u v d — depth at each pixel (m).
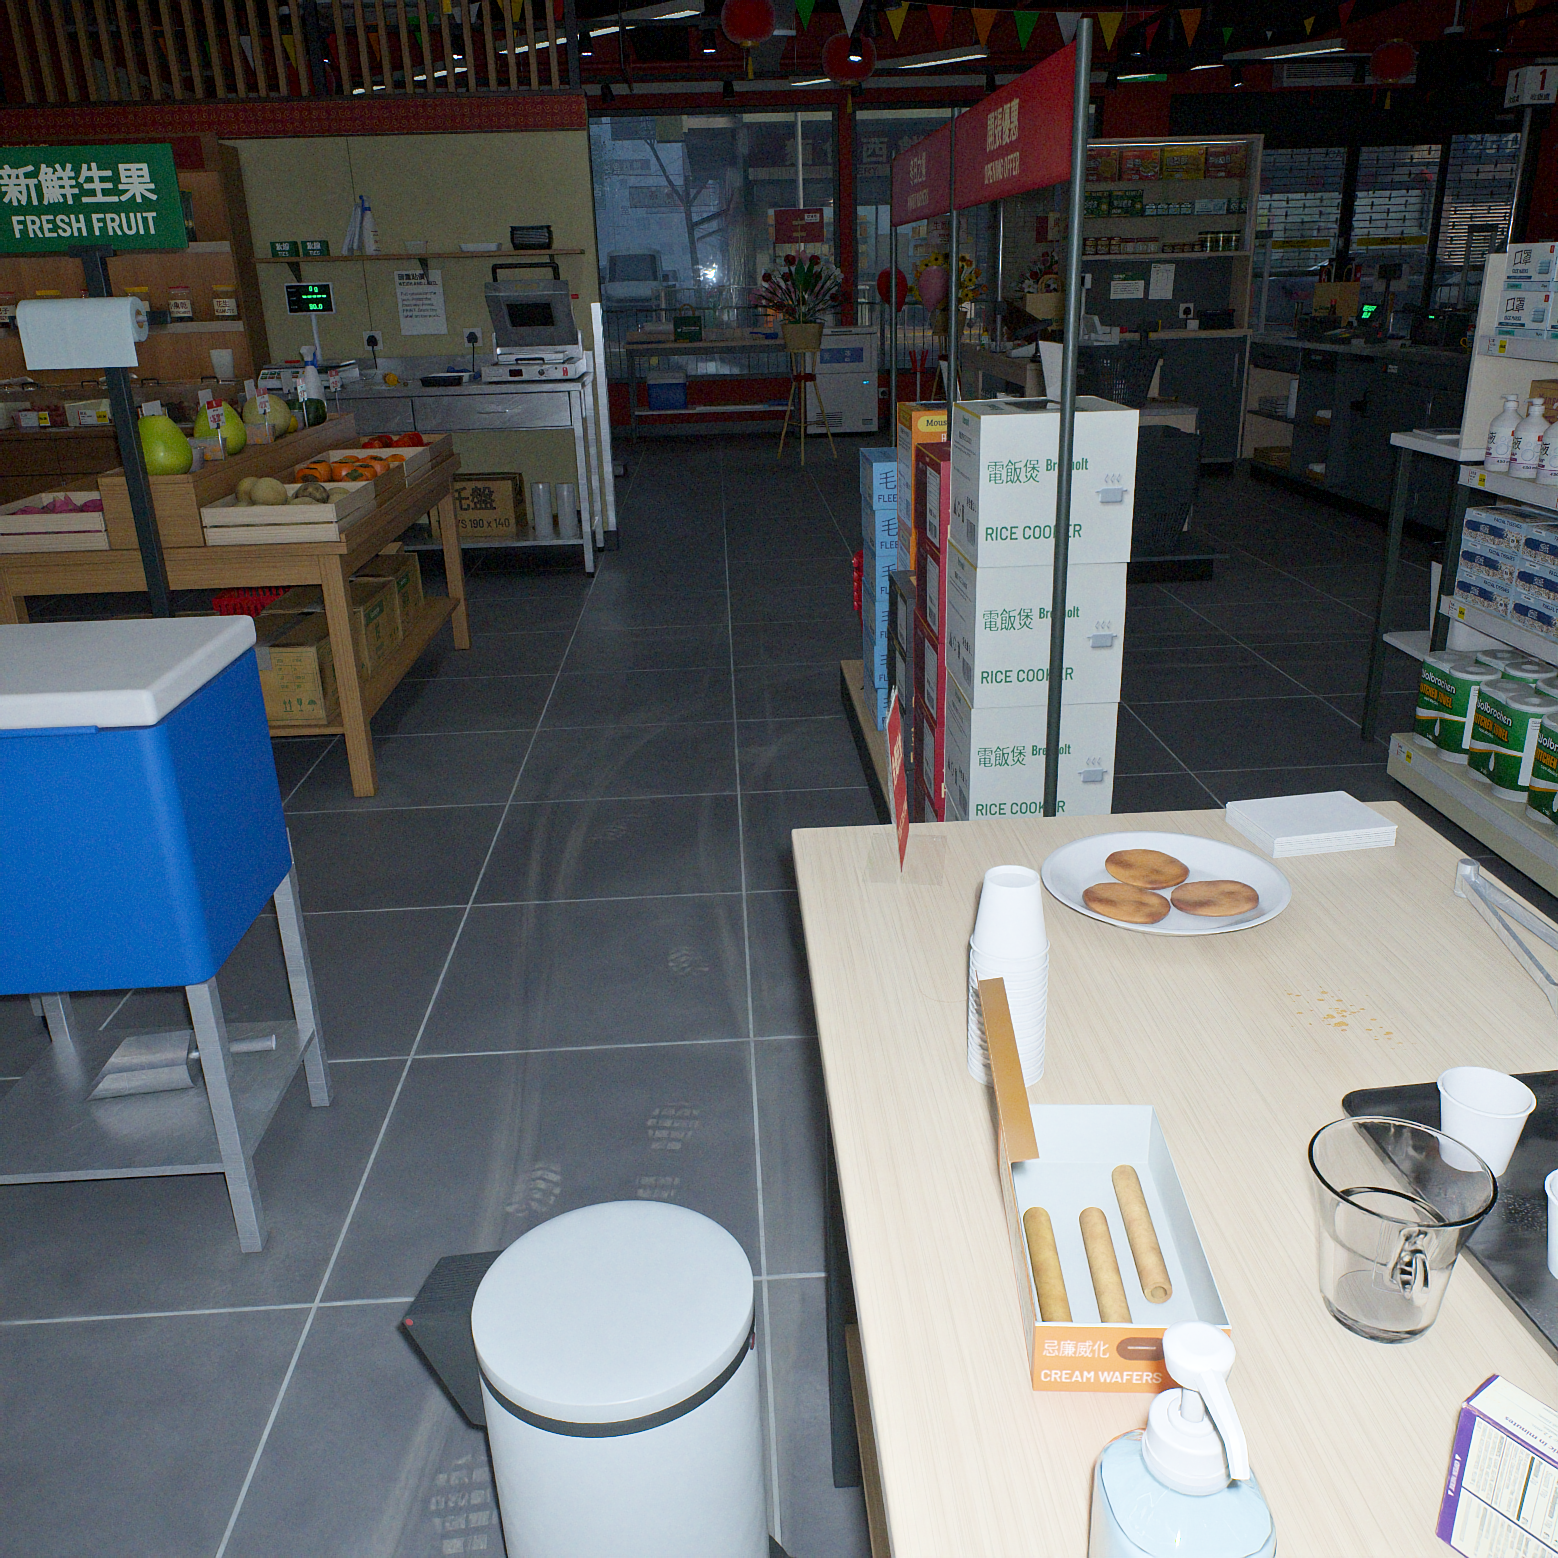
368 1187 2.051
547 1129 2.178
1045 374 2.216
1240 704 4.157
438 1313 1.226
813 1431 1.595
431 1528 1.486
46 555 3.326
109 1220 1.996
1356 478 7.138
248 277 6.164
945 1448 0.605
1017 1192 0.768
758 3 6.773
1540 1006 0.944
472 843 3.300
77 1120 1.974
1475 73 9.625
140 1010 2.578
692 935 2.805
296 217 6.213
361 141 6.116
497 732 4.109
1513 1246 0.711
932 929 1.081
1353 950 1.028
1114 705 2.249
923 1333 0.671
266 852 1.996
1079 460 2.099
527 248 6.147
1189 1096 0.854
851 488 8.534
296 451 4.125
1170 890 1.117
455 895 3.022
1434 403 6.134
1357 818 1.219
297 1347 1.747
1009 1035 0.690
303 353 4.631
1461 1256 0.711
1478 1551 0.539
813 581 5.992
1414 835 1.228
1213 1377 0.449
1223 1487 0.488
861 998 0.981
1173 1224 0.725
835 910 1.118
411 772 3.794
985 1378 0.642
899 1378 0.644
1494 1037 0.908
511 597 5.864
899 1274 0.710
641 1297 1.205
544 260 6.333
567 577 6.225
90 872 1.696
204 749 1.779
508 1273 1.245
